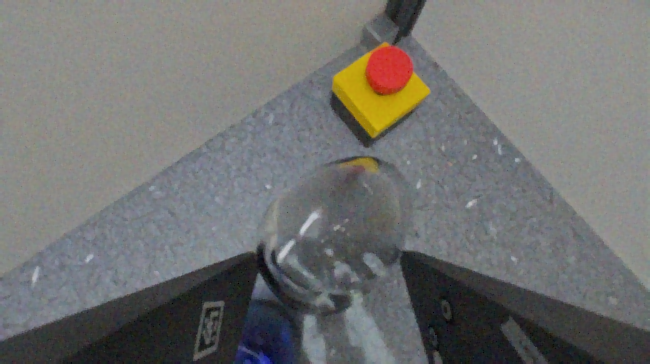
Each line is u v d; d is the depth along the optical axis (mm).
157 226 241
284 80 259
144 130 192
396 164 264
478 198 261
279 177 256
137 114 176
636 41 154
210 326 72
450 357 71
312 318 230
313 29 222
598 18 162
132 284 230
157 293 60
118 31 126
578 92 196
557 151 239
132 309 50
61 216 212
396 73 197
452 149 270
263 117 268
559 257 252
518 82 229
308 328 229
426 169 265
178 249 238
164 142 218
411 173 263
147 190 247
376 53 200
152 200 246
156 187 248
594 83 184
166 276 232
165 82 169
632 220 221
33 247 221
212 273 78
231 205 248
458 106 281
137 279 231
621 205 221
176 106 193
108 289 228
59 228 223
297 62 247
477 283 64
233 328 89
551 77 204
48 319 221
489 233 254
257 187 253
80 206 217
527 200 262
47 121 140
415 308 101
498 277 245
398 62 199
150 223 241
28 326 219
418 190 259
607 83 178
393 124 243
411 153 267
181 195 248
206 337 70
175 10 135
